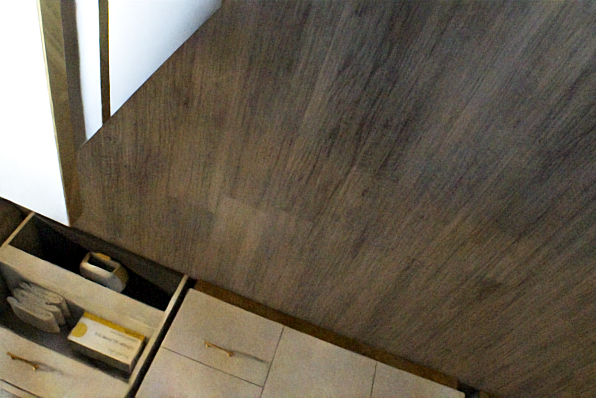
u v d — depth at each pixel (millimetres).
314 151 1383
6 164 483
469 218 1402
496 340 1806
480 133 1190
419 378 1978
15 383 1561
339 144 1340
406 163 1323
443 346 1932
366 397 1857
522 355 1834
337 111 1264
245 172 1520
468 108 1151
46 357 1651
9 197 529
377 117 1243
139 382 1847
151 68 691
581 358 1748
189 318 1871
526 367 1888
